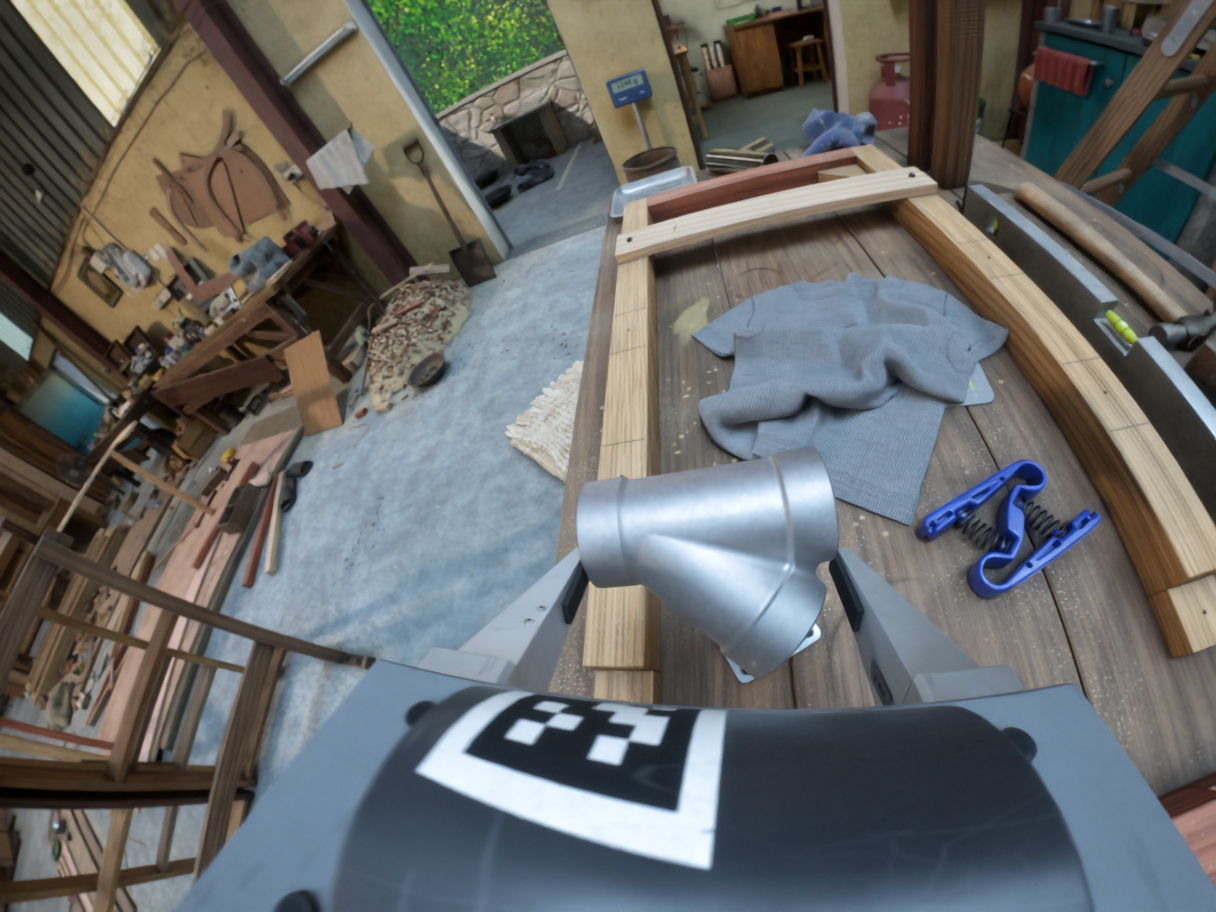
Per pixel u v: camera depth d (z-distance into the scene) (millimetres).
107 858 481
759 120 3076
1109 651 176
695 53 3724
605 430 387
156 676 857
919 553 268
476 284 2757
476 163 4837
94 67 1281
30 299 2394
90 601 2561
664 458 401
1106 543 211
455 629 1212
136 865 907
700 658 283
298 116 1865
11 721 869
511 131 4509
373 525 1644
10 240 2060
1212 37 409
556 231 2826
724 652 129
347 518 1742
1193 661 142
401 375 2236
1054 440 267
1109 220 363
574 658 314
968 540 258
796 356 404
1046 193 396
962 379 320
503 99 4177
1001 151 527
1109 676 168
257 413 3153
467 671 86
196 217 2298
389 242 2651
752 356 424
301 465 2126
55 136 1518
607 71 1826
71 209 2033
